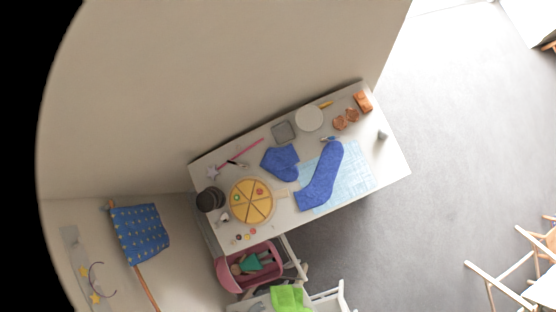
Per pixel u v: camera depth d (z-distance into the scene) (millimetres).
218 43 422
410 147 1733
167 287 927
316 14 477
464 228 1698
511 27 1797
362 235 1700
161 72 401
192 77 480
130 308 641
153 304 709
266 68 612
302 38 550
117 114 419
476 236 1694
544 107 1752
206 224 1566
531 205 1703
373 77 1075
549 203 1702
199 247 1379
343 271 1686
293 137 959
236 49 472
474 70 1767
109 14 204
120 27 239
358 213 1709
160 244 913
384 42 755
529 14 1562
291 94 865
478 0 1811
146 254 805
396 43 1778
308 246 1697
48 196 443
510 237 1690
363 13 540
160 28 298
